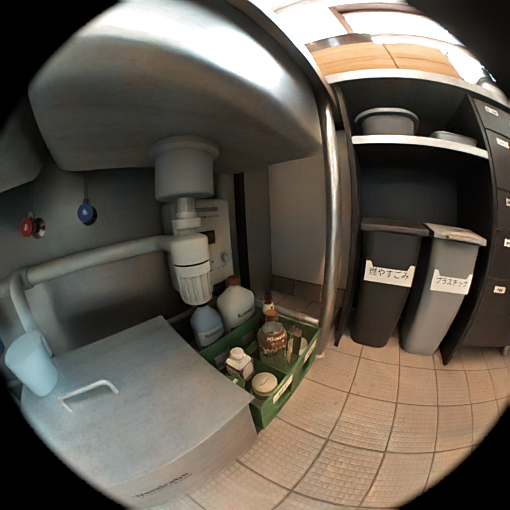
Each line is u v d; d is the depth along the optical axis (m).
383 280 0.383
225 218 0.506
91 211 0.209
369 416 0.205
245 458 0.152
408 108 0.259
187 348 0.231
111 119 0.085
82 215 0.193
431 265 0.294
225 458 0.119
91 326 0.256
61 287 0.191
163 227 0.418
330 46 0.221
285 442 0.191
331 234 0.351
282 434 0.213
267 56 0.115
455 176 0.276
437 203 0.364
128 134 0.128
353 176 0.355
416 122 0.232
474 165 0.144
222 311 0.449
